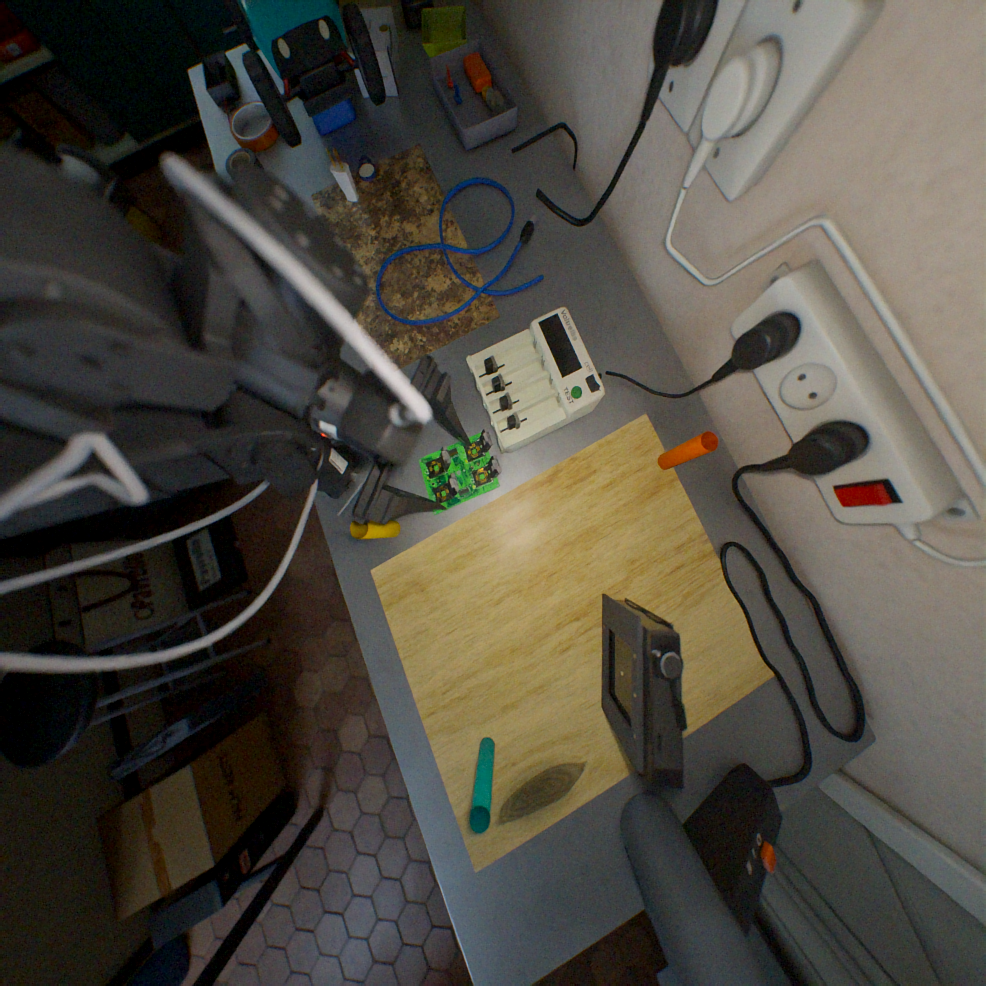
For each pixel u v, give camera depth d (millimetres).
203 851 779
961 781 223
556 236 353
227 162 357
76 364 89
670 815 242
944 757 229
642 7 228
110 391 100
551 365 283
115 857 777
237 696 965
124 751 924
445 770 268
